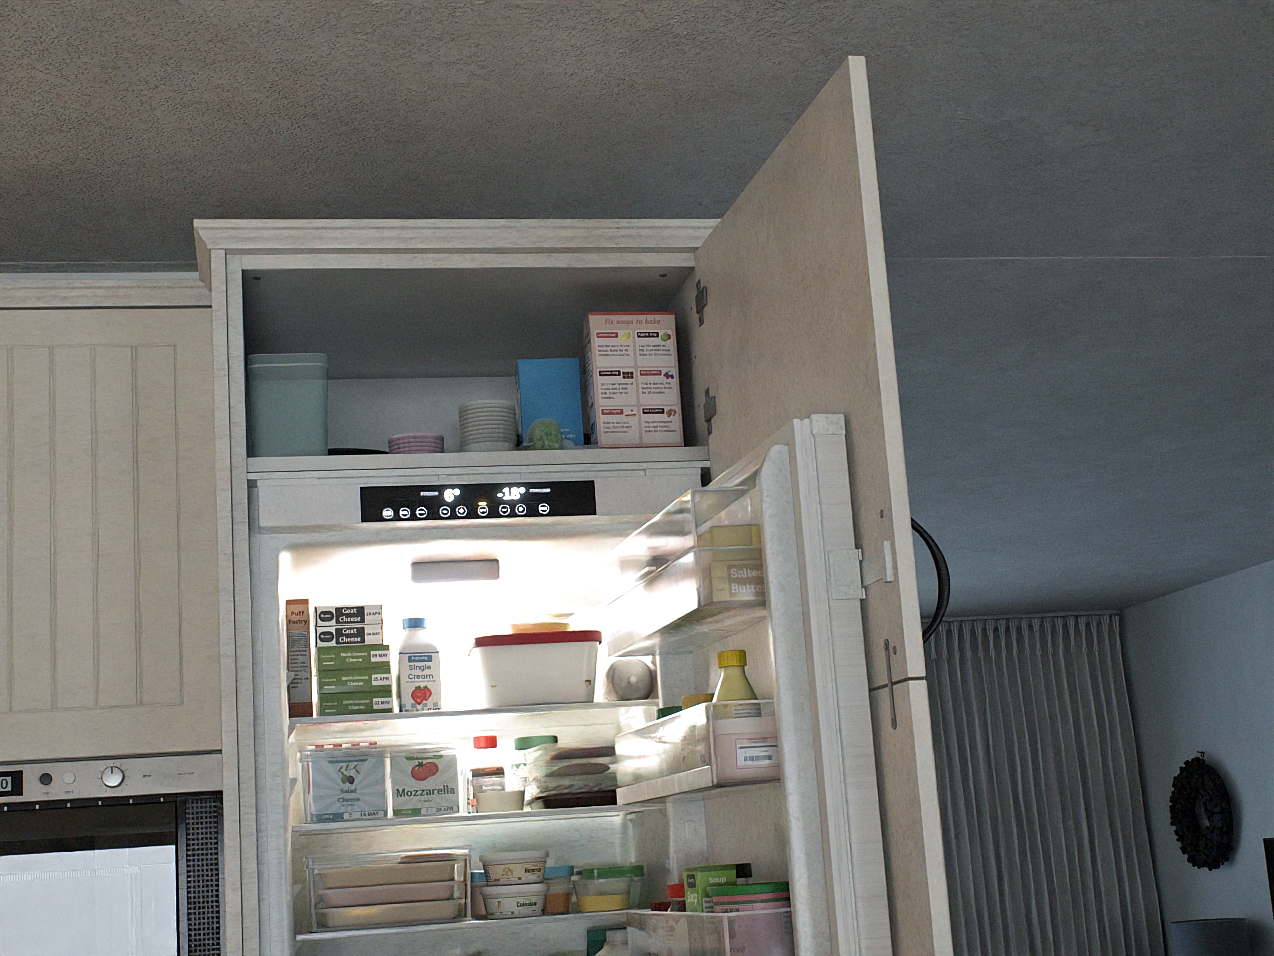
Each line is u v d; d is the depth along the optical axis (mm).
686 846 2217
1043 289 3274
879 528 1781
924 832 1690
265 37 2105
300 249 2299
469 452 2307
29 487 2399
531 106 2344
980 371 3812
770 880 1989
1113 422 4367
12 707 2341
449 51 2173
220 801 2362
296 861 2632
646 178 2616
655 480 2345
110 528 2407
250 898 2147
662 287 2487
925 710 1715
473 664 2498
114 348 2456
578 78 2271
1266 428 4549
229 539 2208
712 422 2338
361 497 2271
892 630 1754
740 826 2091
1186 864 7521
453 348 2705
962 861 7641
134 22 2048
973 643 7889
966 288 3237
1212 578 7216
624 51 2205
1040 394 4044
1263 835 6936
